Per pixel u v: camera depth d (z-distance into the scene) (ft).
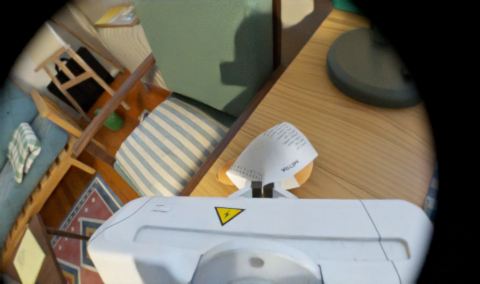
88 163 5.574
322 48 0.990
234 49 1.618
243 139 0.968
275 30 1.557
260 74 1.710
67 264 4.455
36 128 4.648
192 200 0.468
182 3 1.596
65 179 5.787
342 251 0.285
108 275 0.317
